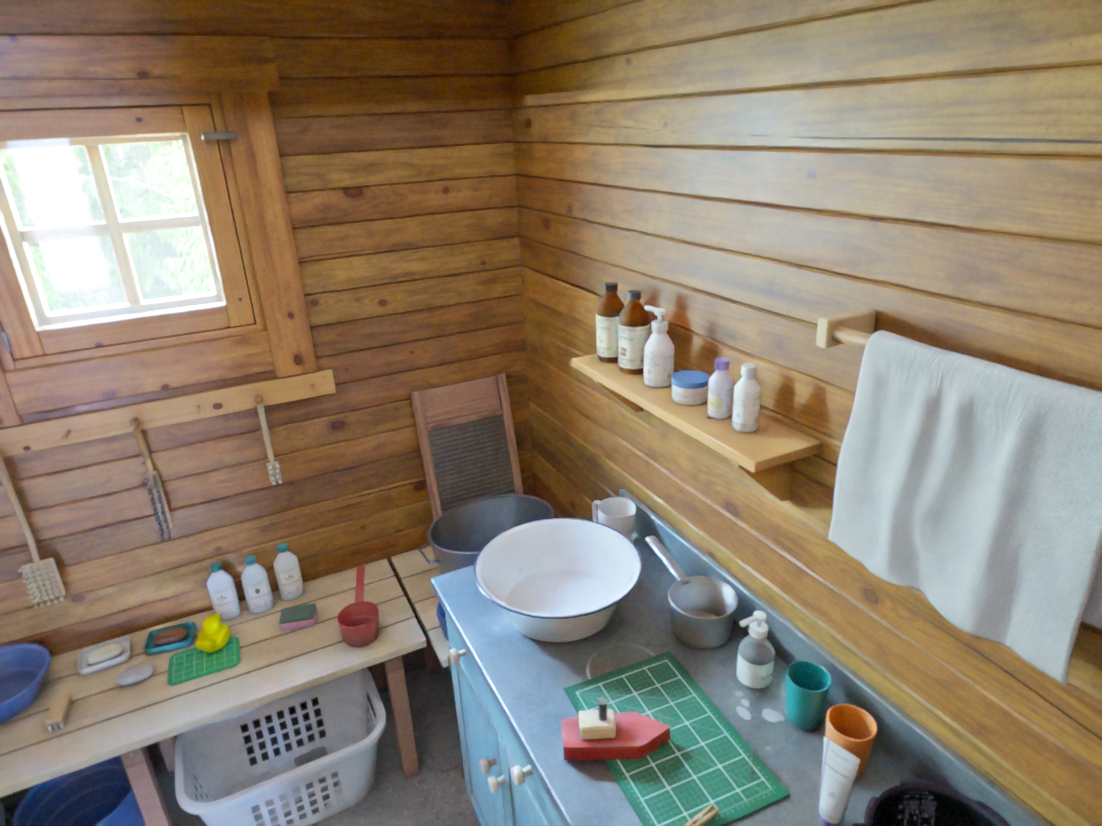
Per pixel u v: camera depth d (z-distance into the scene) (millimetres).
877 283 1043
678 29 1318
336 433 2120
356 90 1839
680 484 1636
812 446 1190
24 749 1655
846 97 1022
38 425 1747
